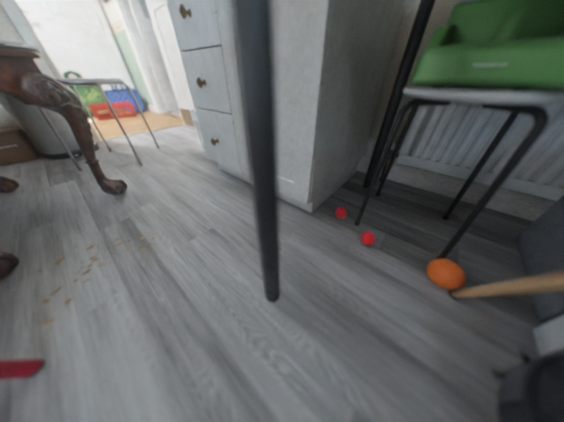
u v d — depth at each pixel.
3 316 0.427
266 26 0.154
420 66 0.396
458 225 0.681
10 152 1.124
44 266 0.538
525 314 0.429
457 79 0.370
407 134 0.767
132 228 0.671
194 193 0.868
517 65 0.318
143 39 2.220
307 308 0.441
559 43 0.286
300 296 0.464
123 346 0.380
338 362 0.358
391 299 0.458
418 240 0.620
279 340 0.388
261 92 0.179
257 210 0.276
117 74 2.590
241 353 0.370
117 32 2.347
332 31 0.401
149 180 0.975
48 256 0.568
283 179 0.689
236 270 0.526
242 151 0.779
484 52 0.334
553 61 0.295
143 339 0.390
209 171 1.065
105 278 0.506
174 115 2.512
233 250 0.586
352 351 0.372
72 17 2.138
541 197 0.606
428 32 0.663
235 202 0.806
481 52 0.336
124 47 2.419
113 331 0.402
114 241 0.619
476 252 0.578
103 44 2.391
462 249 0.588
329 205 0.786
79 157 1.249
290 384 0.333
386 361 0.359
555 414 0.246
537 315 0.427
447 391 0.325
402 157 0.814
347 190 0.888
